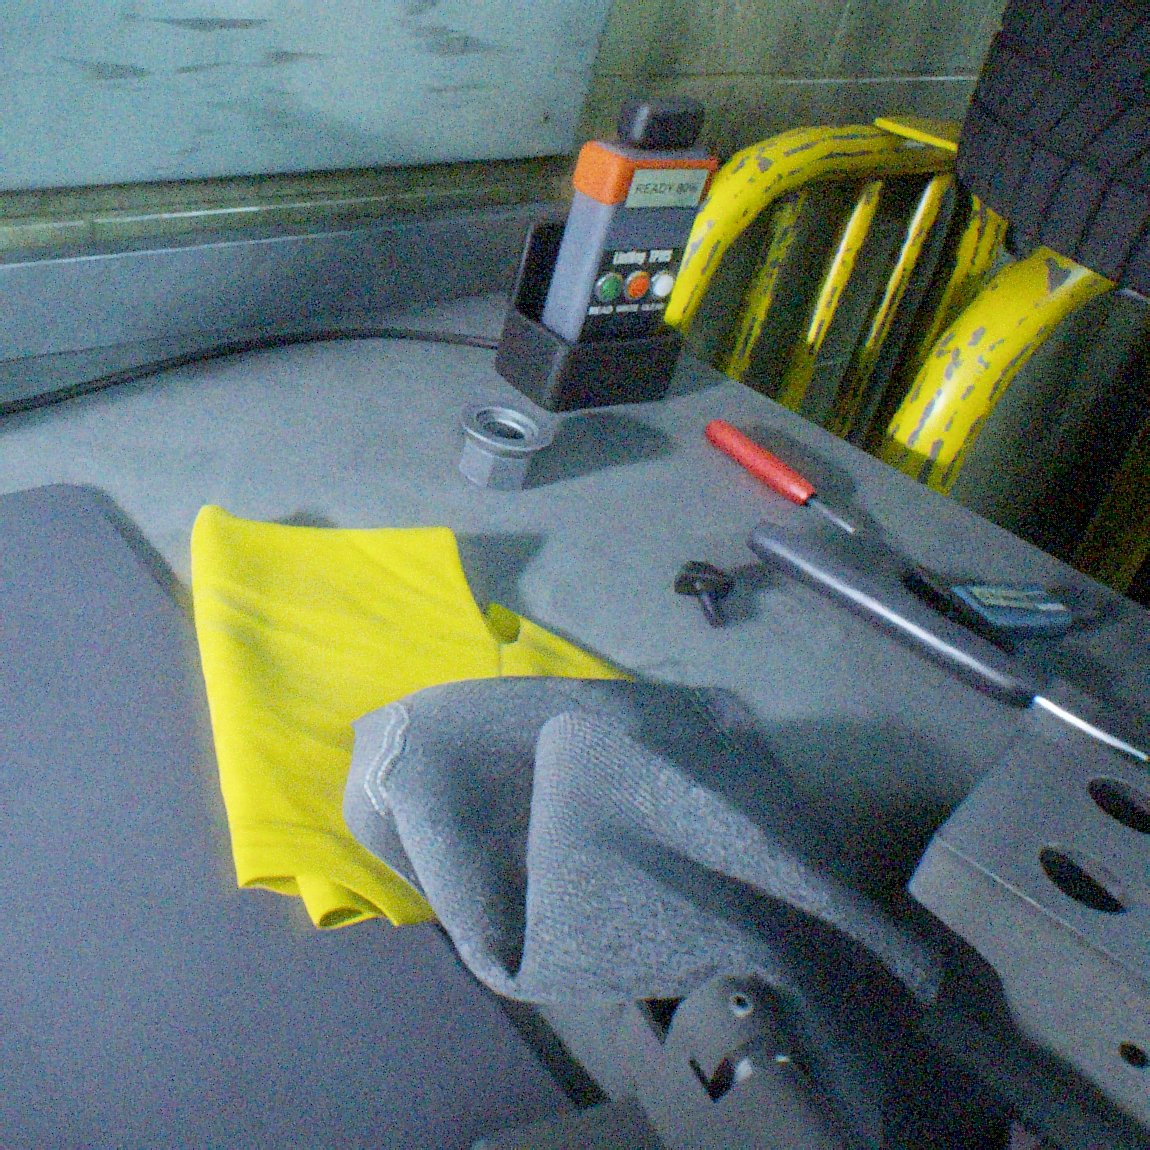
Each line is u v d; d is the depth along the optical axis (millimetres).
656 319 715
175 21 639
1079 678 536
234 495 577
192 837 385
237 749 406
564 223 712
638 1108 306
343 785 403
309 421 654
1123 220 638
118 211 692
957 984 370
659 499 629
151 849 379
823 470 684
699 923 333
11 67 601
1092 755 412
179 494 572
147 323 709
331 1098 315
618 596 545
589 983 329
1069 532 1882
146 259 690
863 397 1301
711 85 934
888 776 462
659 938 330
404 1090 320
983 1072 353
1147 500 1076
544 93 812
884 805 447
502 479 611
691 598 551
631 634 521
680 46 894
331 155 735
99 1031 323
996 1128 332
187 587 508
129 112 648
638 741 387
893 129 992
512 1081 326
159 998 334
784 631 538
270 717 423
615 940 332
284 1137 304
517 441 601
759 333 1032
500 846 378
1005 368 754
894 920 361
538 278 721
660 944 329
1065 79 684
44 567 500
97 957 343
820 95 1018
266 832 378
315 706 439
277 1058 323
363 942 359
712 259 923
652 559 576
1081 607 573
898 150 1001
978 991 365
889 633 537
